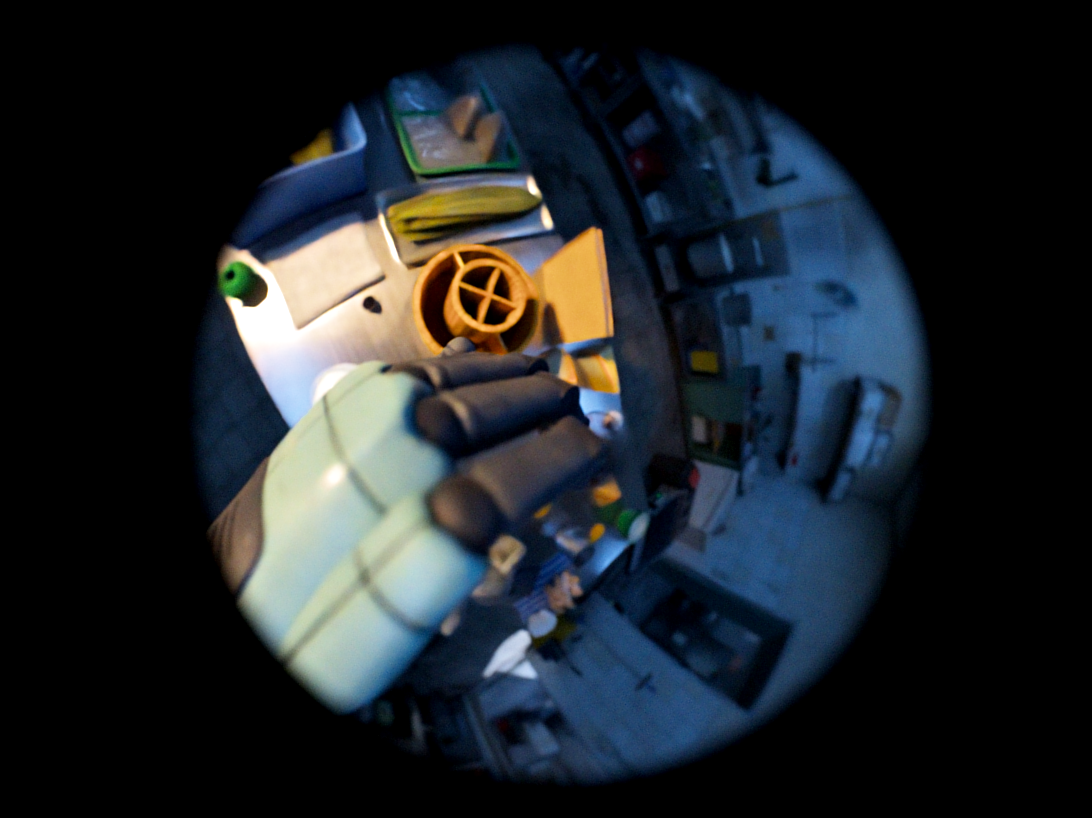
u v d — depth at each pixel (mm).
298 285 241
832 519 1492
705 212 1236
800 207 929
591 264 402
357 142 171
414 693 1094
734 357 2098
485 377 68
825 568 1195
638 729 863
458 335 394
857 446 1203
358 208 269
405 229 329
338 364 320
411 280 373
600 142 1446
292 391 271
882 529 1000
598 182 1517
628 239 1808
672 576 2489
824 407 1575
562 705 1210
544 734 1919
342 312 308
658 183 1683
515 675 1804
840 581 1006
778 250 1287
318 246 245
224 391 461
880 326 850
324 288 272
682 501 1496
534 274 527
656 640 3213
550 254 541
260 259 180
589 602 2160
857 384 1150
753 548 1842
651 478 2517
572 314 489
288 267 219
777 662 864
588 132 1334
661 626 3335
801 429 1891
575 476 51
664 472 2242
